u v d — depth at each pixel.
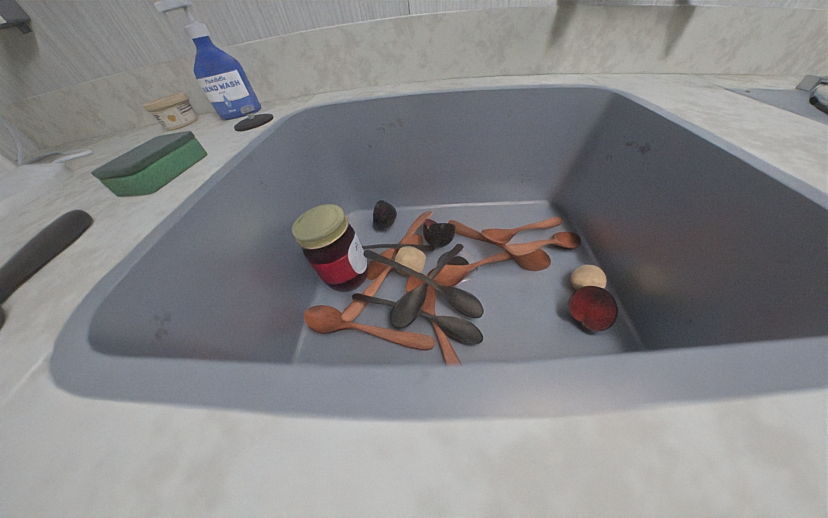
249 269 0.258
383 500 0.068
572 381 0.085
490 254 0.416
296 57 0.393
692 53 0.371
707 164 0.210
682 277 0.239
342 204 0.497
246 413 0.087
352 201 0.506
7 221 0.229
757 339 0.170
